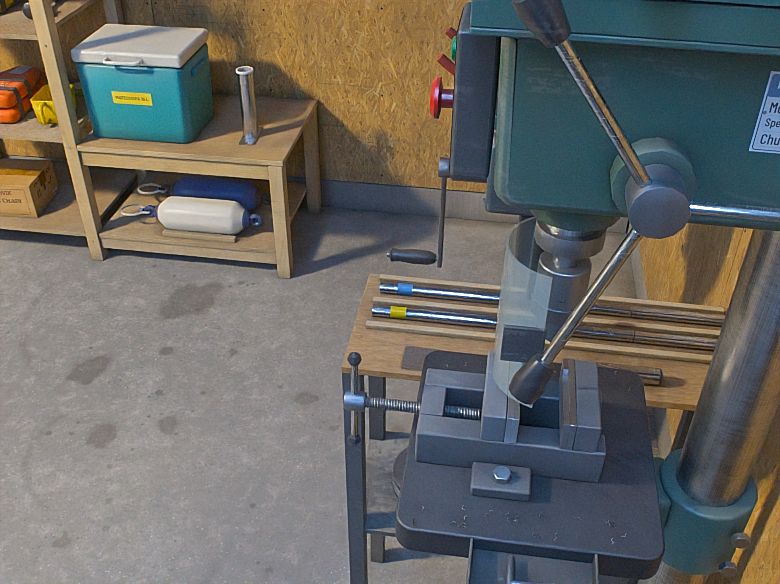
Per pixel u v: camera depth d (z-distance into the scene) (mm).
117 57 2447
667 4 499
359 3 2672
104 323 2575
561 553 762
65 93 2495
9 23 2476
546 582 747
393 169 3019
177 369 2403
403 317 1310
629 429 883
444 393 863
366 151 2992
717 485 818
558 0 462
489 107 617
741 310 712
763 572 1299
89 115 2597
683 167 569
